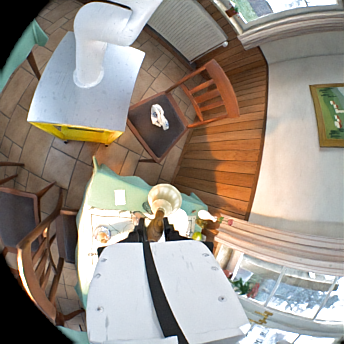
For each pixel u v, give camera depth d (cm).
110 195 40.5
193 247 10.0
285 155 79.0
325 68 72.1
